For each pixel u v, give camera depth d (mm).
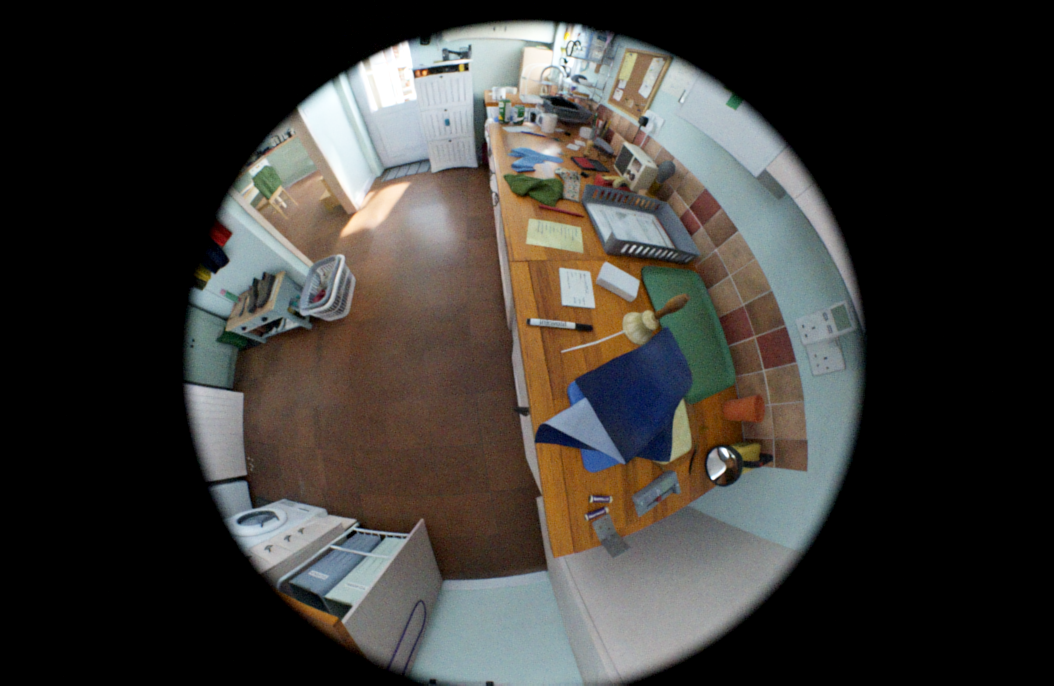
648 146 479
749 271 328
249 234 461
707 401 398
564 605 486
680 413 350
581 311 413
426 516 1023
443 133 1337
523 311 399
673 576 290
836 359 135
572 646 355
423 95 855
